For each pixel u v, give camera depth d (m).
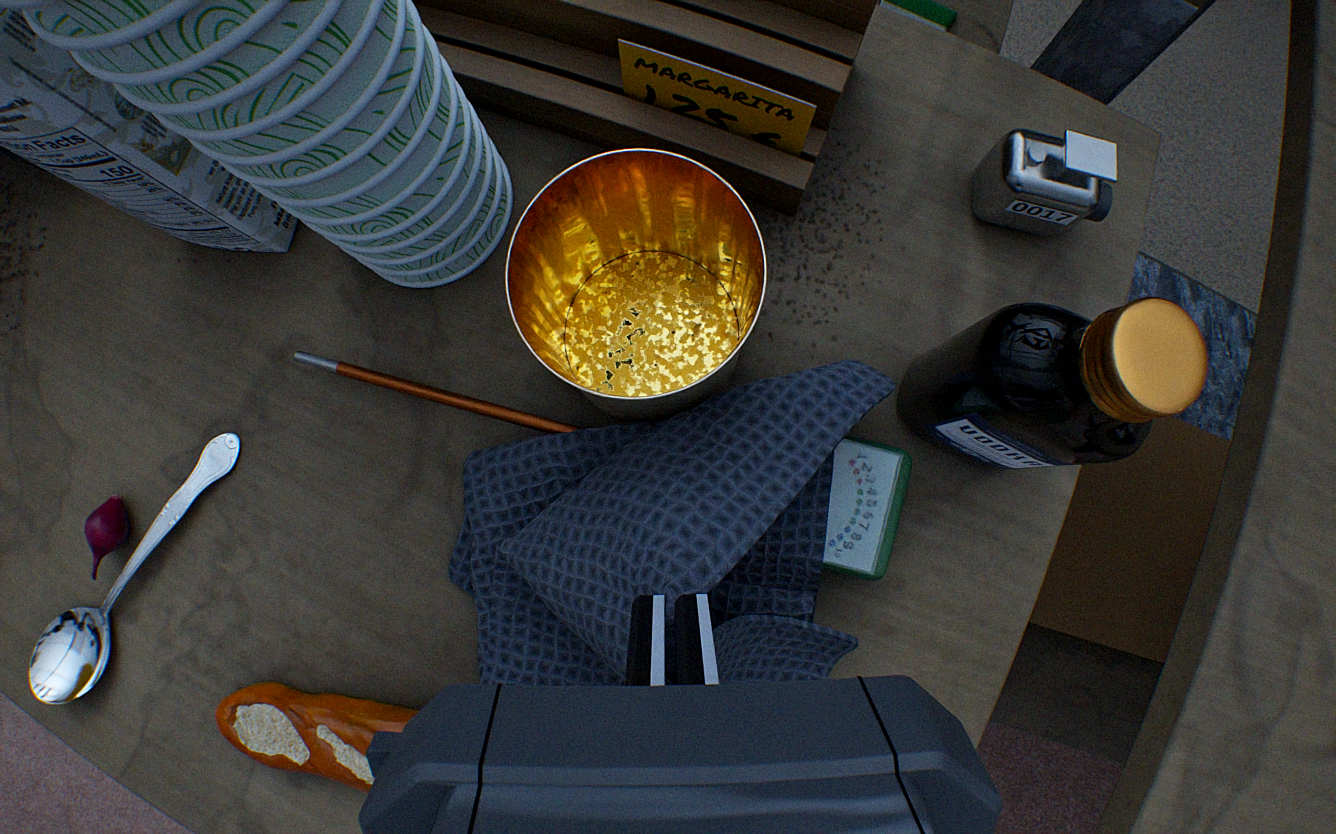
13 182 0.321
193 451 0.302
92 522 0.278
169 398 0.304
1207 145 1.132
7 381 0.308
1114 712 0.847
